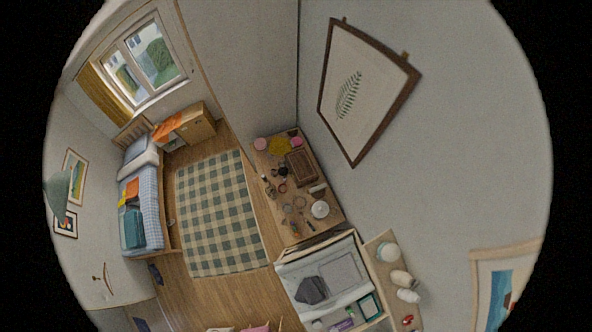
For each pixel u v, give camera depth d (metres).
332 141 0.897
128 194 1.323
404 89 0.301
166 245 1.386
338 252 0.935
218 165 2.157
